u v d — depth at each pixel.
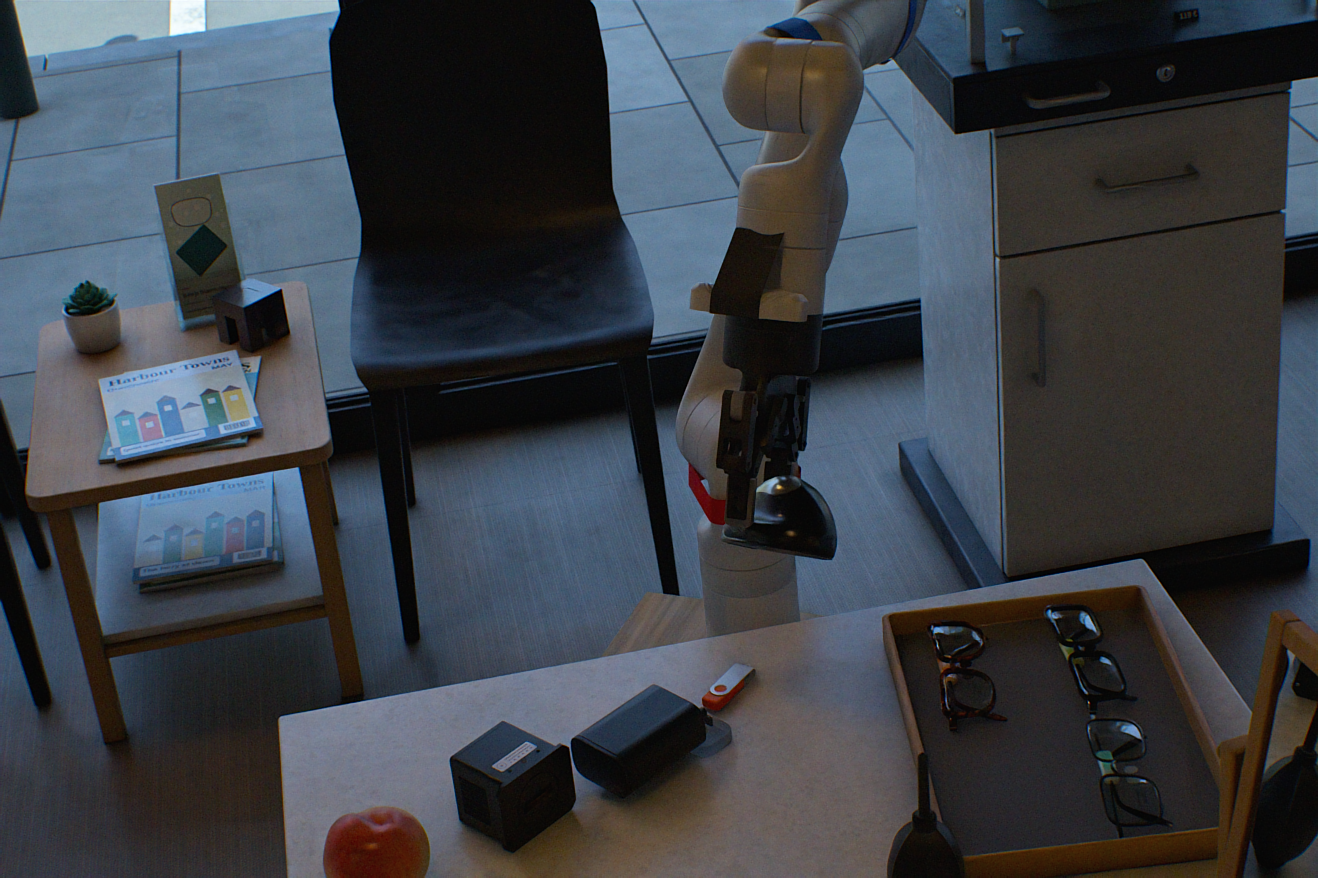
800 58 1.721
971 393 3.431
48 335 3.582
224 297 3.460
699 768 1.912
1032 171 3.115
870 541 3.635
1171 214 3.184
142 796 3.224
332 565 3.286
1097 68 2.981
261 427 3.219
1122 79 2.995
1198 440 3.362
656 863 1.810
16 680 3.513
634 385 3.372
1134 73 2.994
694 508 3.775
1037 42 3.032
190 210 3.528
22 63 5.718
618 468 3.914
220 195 3.534
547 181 3.632
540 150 3.620
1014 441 3.304
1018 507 3.357
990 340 3.273
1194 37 2.994
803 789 1.875
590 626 3.497
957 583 3.507
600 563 3.652
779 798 1.868
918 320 4.140
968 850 1.777
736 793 1.879
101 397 3.375
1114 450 3.343
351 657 3.361
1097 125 3.101
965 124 2.983
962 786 1.847
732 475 1.751
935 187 3.438
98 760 3.310
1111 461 3.351
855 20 1.843
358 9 3.514
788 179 1.731
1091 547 3.413
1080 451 3.333
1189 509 3.415
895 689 1.984
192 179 3.518
